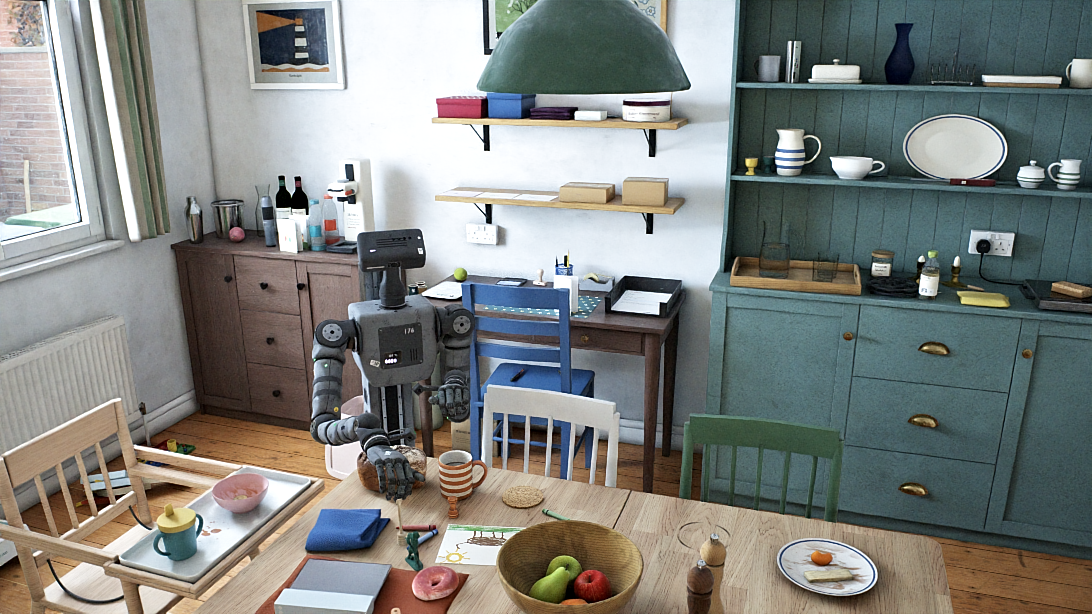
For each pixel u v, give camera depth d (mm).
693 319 3637
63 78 3383
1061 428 2850
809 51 3140
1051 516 2946
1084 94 2732
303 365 3899
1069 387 2803
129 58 3457
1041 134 2963
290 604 1575
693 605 1454
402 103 3792
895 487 3098
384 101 3819
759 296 3059
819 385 3089
